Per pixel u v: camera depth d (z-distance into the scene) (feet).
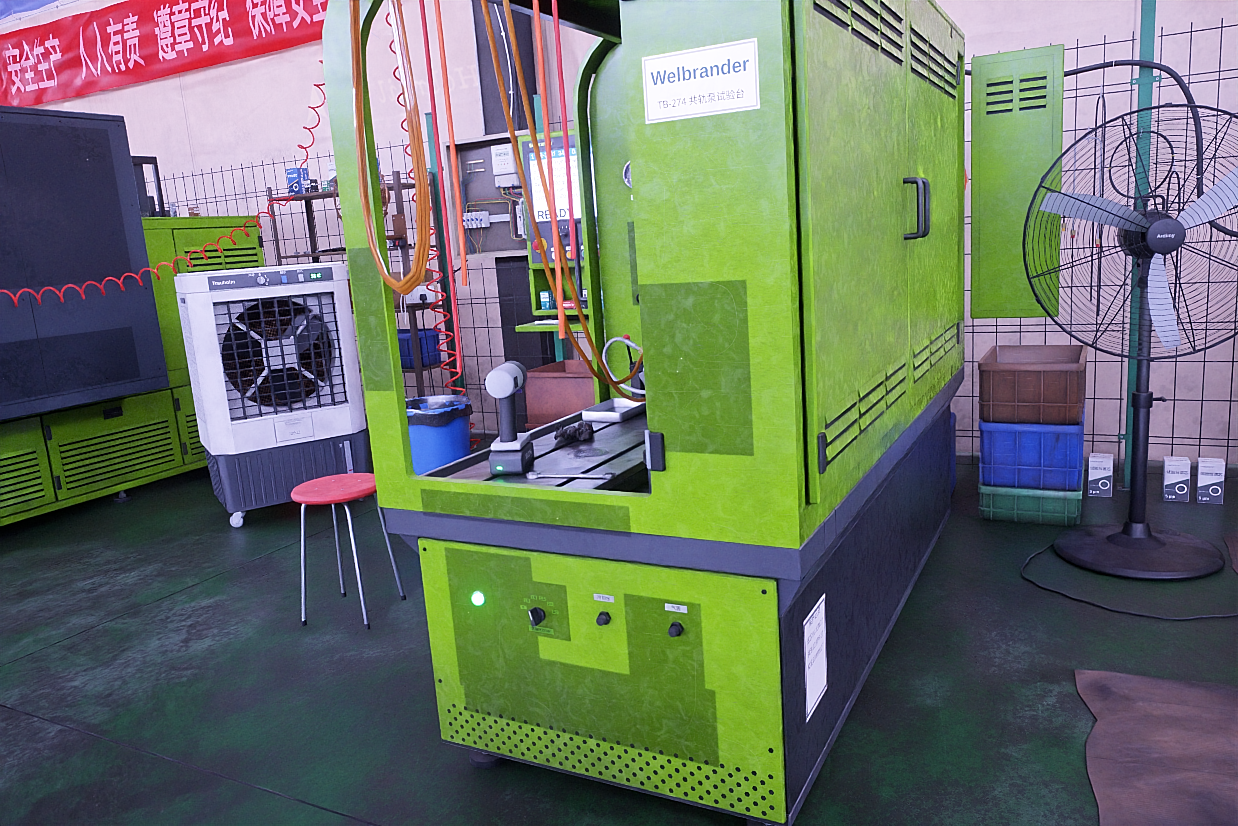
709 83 4.803
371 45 18.695
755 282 4.909
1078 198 9.161
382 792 6.706
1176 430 13.363
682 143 4.942
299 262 20.894
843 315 5.526
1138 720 6.894
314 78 19.565
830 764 6.648
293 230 18.729
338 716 7.860
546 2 6.897
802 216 4.882
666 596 5.617
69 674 9.073
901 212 6.979
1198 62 12.338
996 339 12.845
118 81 22.157
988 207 10.344
